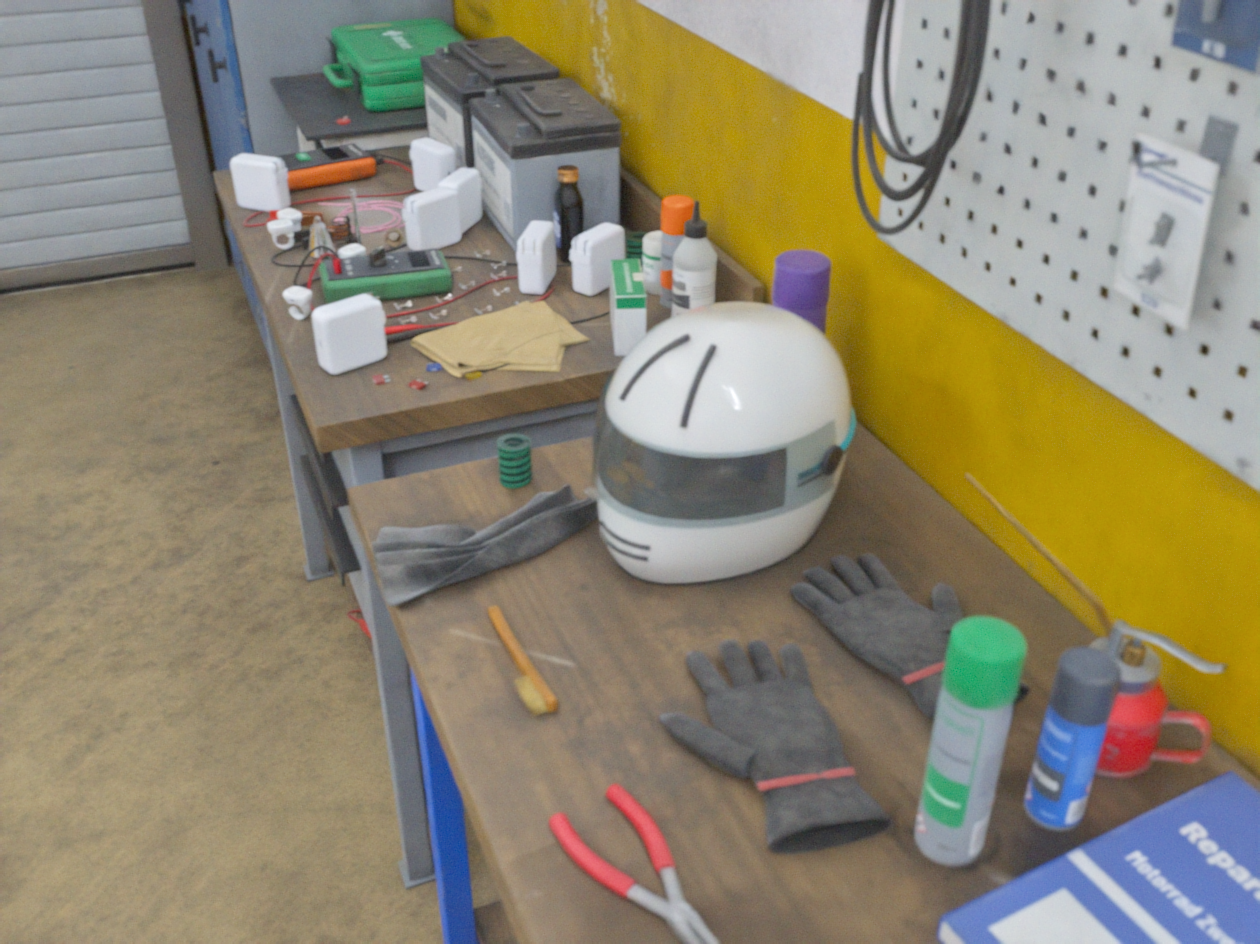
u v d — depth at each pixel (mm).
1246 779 1030
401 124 2472
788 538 1240
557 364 1628
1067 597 1216
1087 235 1067
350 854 2067
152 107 3753
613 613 1206
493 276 1848
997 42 1123
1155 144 926
